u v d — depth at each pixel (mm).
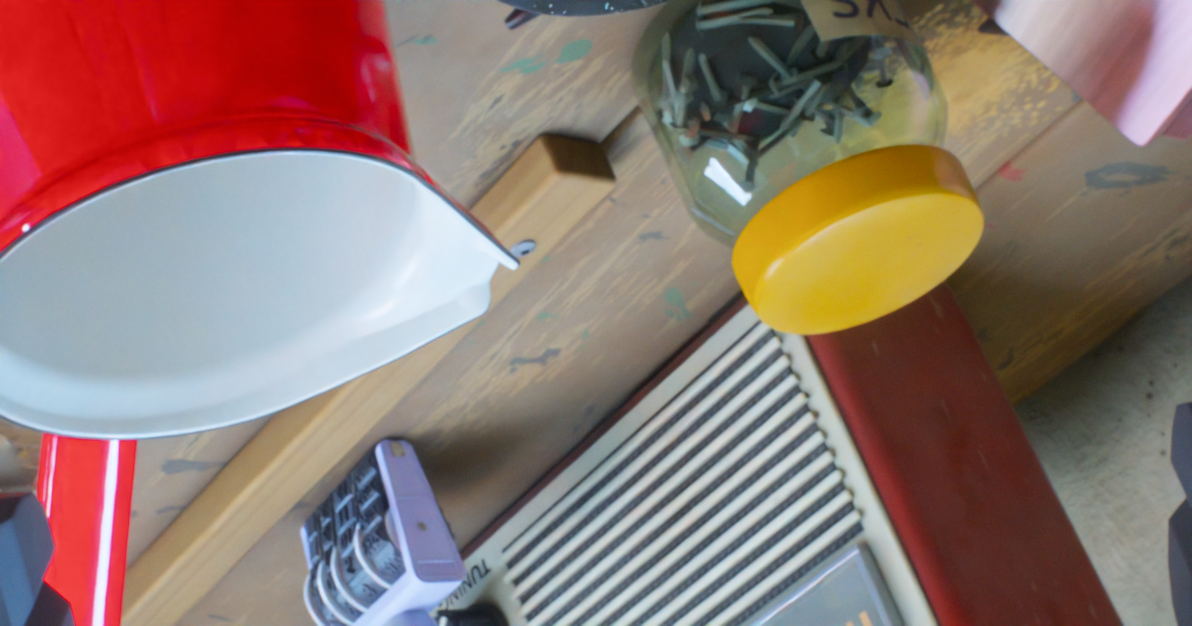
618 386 681
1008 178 651
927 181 478
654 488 662
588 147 548
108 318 407
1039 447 821
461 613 708
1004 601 594
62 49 343
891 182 475
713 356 647
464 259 391
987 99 605
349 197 413
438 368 629
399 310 400
